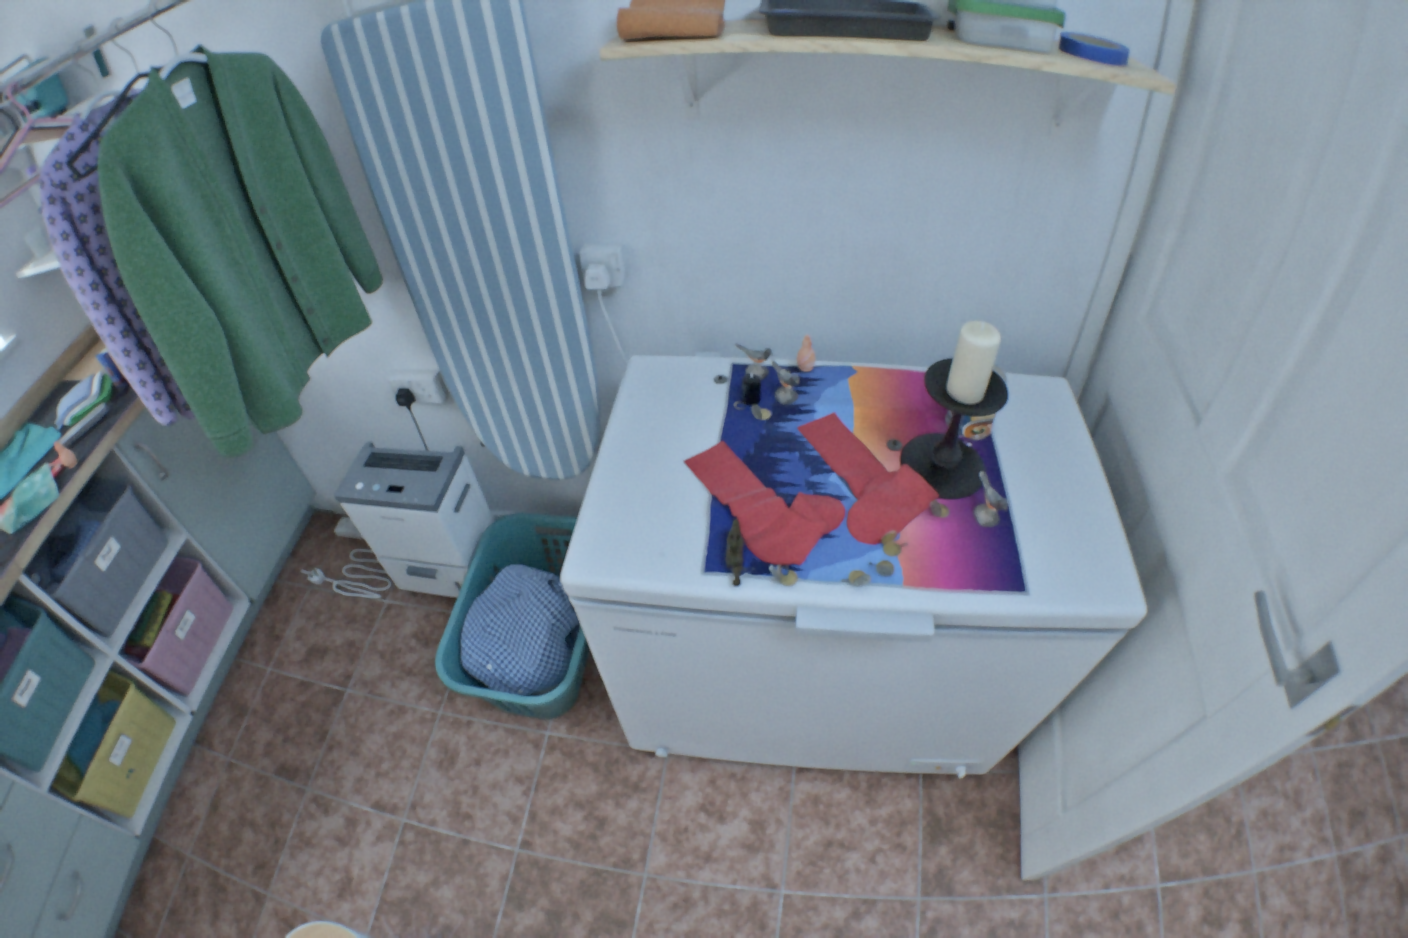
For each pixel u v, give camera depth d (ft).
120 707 4.494
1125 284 3.571
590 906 4.322
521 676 5.029
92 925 3.592
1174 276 2.959
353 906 4.350
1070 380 4.229
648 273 4.386
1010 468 3.337
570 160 3.848
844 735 4.179
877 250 3.925
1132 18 2.457
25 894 3.046
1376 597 1.379
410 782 5.129
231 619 6.025
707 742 4.671
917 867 4.219
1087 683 3.715
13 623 4.435
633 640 3.565
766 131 3.500
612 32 3.203
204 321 2.886
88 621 4.290
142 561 4.898
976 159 3.329
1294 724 1.691
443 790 5.068
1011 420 3.586
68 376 5.159
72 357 5.256
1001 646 3.018
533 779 5.099
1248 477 2.269
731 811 4.757
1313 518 1.791
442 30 3.033
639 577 3.146
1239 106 2.124
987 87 3.002
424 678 5.851
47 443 4.338
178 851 4.612
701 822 4.721
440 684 5.796
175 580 6.100
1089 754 3.466
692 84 3.358
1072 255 3.598
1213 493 2.543
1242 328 2.347
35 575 4.577
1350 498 1.581
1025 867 3.948
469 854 4.664
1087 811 3.274
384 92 3.346
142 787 4.649
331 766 5.252
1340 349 1.648
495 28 3.003
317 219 3.672
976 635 2.960
